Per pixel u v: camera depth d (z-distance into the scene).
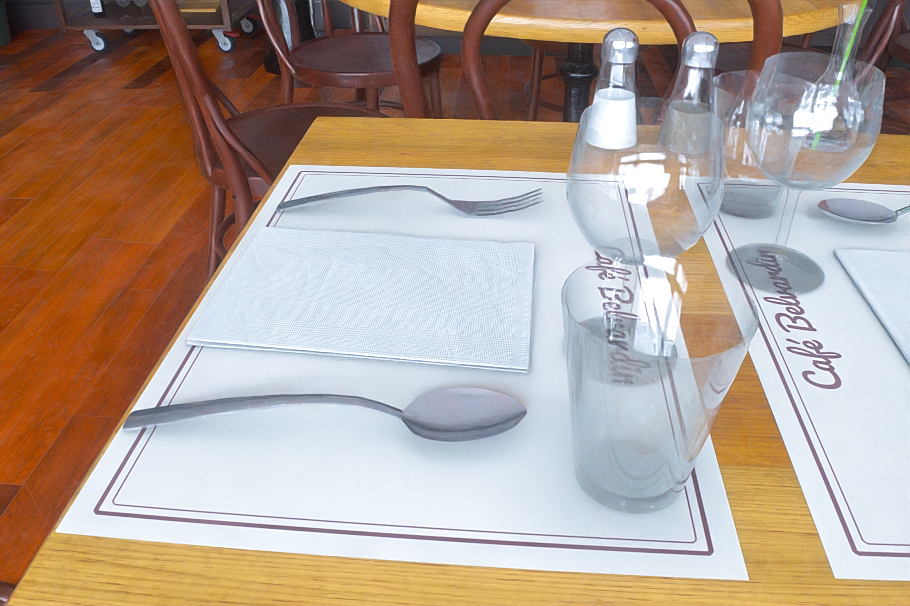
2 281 1.910
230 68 3.439
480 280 0.493
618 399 0.402
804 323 0.460
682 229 0.562
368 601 0.301
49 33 4.049
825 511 0.336
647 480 0.354
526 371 0.419
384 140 0.709
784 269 0.513
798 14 1.159
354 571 0.313
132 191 2.352
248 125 1.568
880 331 0.453
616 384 0.413
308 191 0.616
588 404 0.399
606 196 0.607
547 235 0.553
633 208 0.590
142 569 0.313
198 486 0.351
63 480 1.344
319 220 0.574
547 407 0.397
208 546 0.323
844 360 0.429
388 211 0.585
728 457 0.367
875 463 0.361
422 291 0.482
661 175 0.643
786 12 1.161
